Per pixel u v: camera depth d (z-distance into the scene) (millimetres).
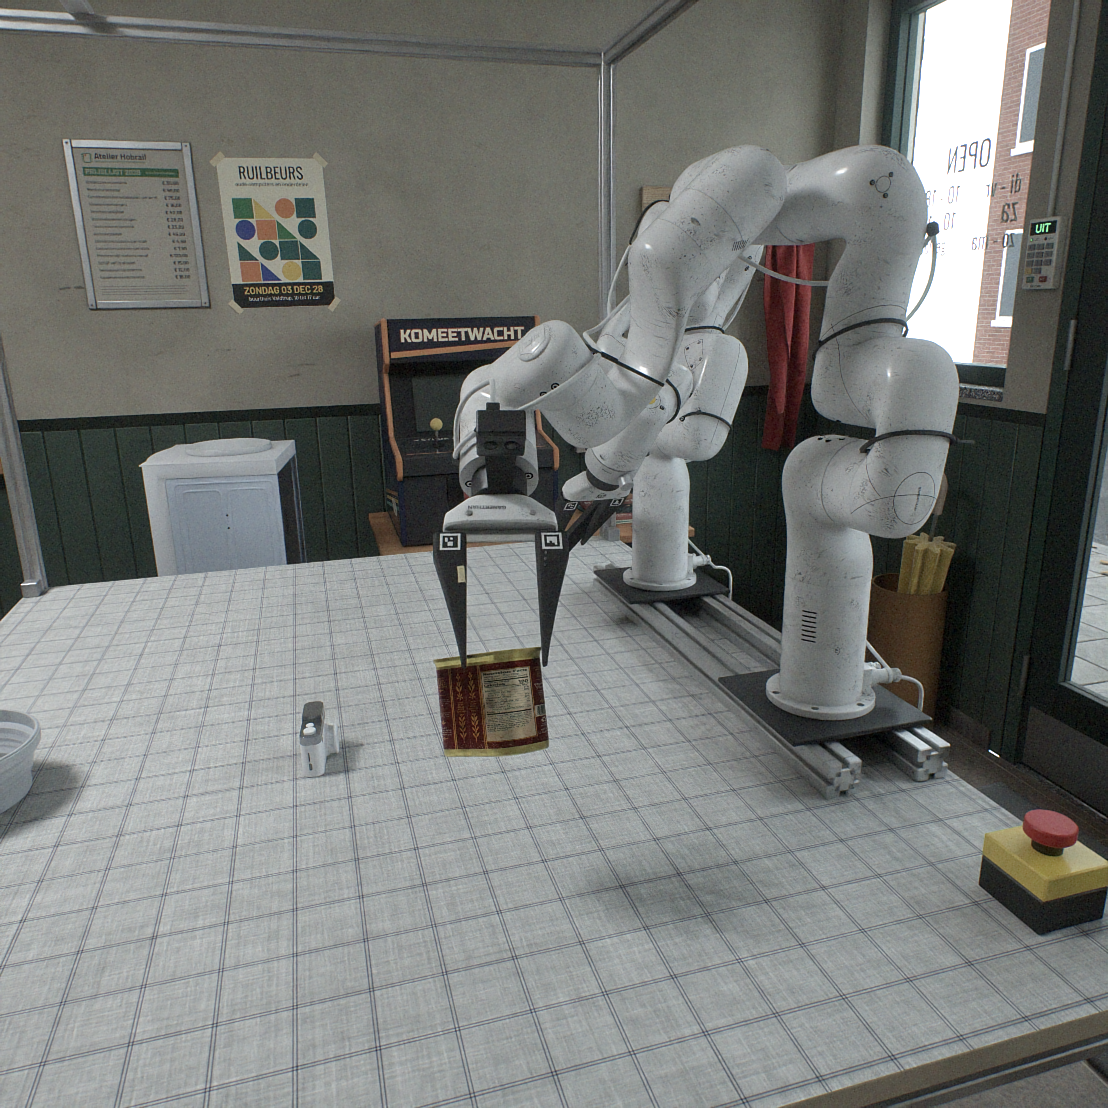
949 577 2611
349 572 1722
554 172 2743
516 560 1782
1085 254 2063
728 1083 577
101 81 2359
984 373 2505
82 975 683
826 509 922
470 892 771
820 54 2876
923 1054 596
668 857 814
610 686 1183
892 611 2489
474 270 2753
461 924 731
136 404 2588
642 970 676
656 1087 575
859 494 865
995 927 715
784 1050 602
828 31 2864
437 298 2745
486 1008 643
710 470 3160
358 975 677
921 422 838
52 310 2467
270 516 1998
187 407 2628
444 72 2583
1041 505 2253
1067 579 2195
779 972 672
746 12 2777
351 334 2702
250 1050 610
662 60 2744
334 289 2655
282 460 2060
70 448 2571
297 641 1367
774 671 1108
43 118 2345
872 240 856
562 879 786
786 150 2929
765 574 3338
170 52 2385
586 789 932
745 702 1028
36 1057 608
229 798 928
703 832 852
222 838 857
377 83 2542
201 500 1966
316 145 2541
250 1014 641
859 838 837
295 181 2549
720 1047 605
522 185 2726
